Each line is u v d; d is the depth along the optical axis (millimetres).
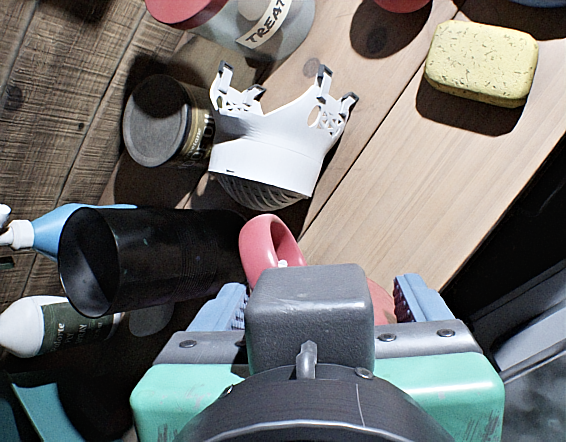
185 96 502
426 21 435
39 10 461
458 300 1270
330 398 66
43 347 579
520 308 1043
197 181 597
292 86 519
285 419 61
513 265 1188
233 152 423
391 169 456
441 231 429
